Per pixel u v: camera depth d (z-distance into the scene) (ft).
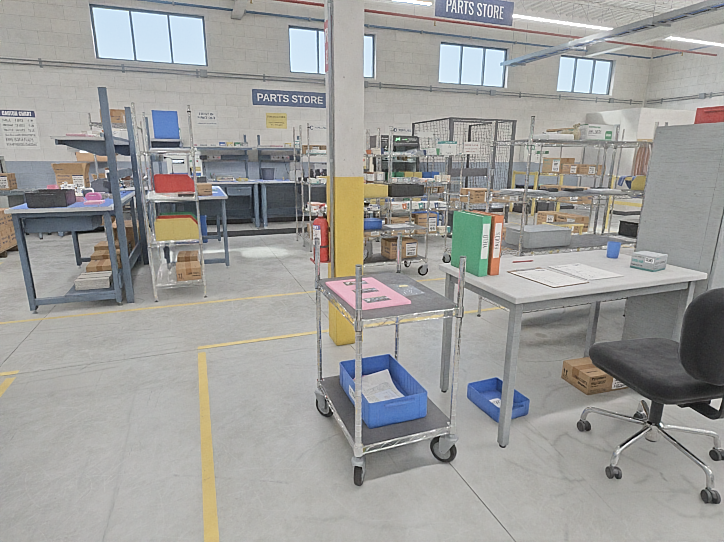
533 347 10.478
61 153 24.950
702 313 5.062
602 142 11.234
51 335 10.999
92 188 16.484
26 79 23.618
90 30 24.076
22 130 24.067
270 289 14.908
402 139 29.601
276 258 19.433
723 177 7.212
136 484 6.037
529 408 7.927
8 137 23.927
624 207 34.542
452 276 7.785
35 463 6.435
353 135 9.399
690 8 19.876
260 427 7.323
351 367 7.398
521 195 10.843
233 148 26.941
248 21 26.651
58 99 24.310
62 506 5.651
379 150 20.836
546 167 24.759
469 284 7.310
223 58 26.656
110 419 7.518
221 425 7.370
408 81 31.044
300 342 10.677
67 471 6.277
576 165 22.821
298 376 9.027
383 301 5.924
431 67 31.390
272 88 28.028
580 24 25.250
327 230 9.911
